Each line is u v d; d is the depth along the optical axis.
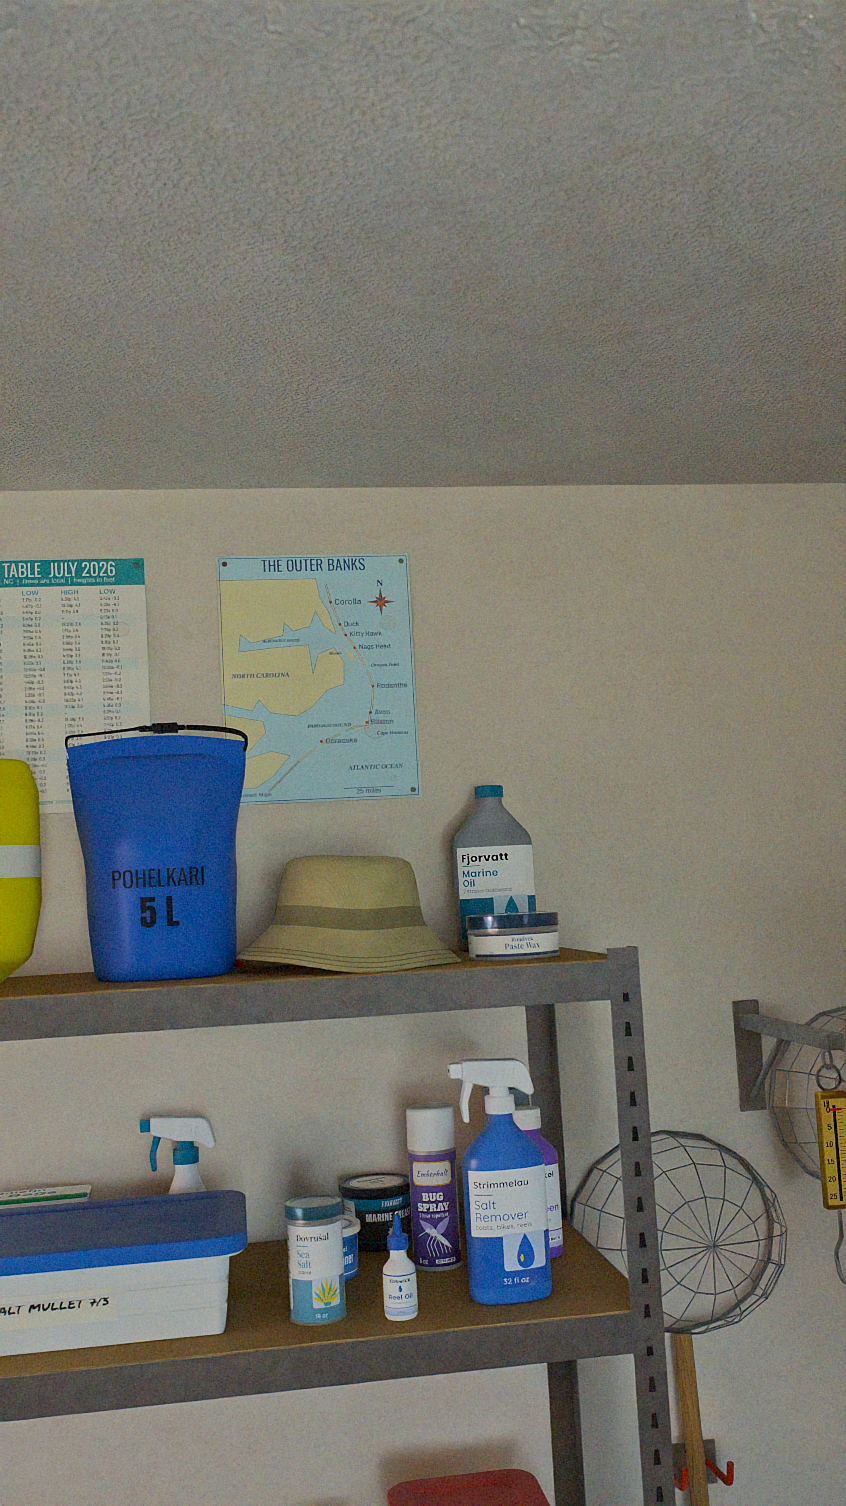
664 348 1.516
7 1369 1.386
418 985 1.467
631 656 2.011
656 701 2.010
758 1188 1.814
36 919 1.697
